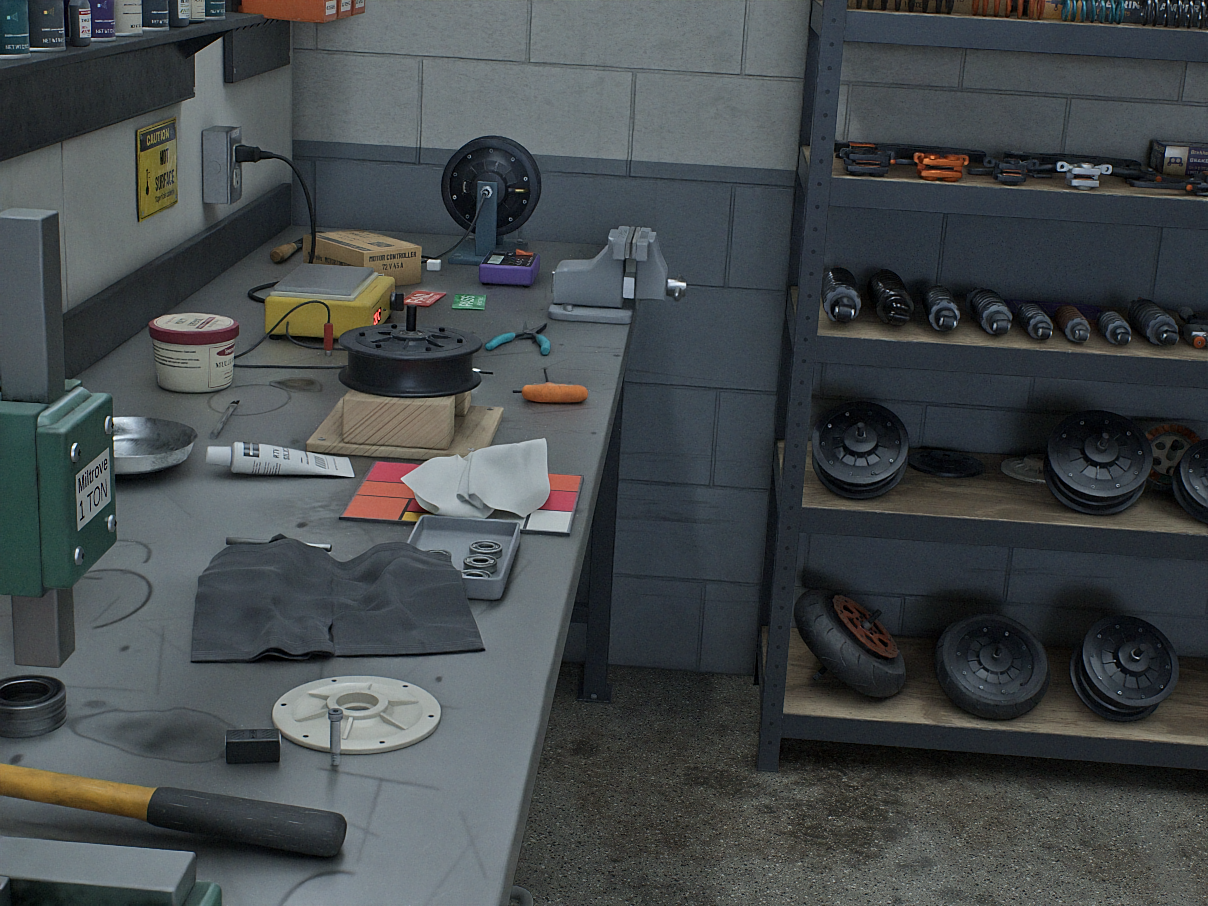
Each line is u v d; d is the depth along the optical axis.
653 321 3.430
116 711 1.323
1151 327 3.028
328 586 1.569
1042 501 3.174
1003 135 3.284
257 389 2.208
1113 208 2.894
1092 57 3.233
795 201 3.304
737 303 3.409
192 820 1.134
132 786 1.154
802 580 3.564
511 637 1.498
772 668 3.168
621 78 3.301
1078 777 3.271
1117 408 3.419
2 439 0.864
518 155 3.056
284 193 3.256
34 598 0.911
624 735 3.340
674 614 3.604
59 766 1.236
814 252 2.945
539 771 3.182
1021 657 3.250
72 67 2.122
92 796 1.145
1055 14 2.918
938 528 3.073
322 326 2.442
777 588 3.123
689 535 3.553
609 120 3.325
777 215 3.354
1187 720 3.253
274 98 3.212
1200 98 3.241
